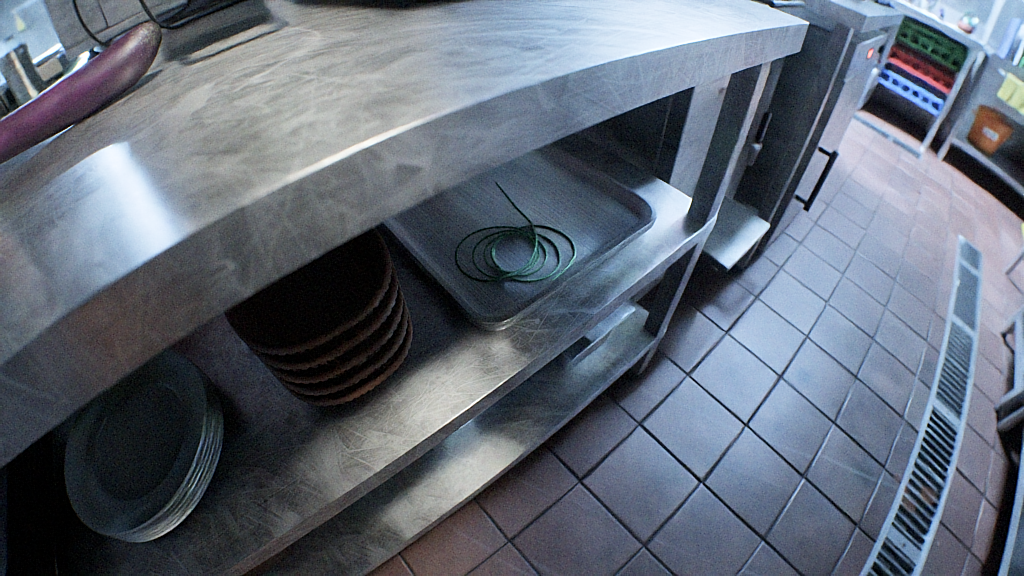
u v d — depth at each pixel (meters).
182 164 0.155
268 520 0.346
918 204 1.574
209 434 0.360
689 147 0.695
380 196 0.173
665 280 0.754
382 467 0.389
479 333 0.493
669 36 0.252
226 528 0.335
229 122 0.178
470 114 0.177
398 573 0.735
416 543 0.778
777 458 0.865
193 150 0.163
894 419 0.892
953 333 1.067
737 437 0.913
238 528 0.337
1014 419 0.743
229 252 0.138
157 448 0.348
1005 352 0.990
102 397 0.371
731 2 0.379
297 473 0.380
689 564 0.732
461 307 0.480
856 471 0.817
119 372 0.126
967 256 1.332
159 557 0.304
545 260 0.544
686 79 0.274
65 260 0.117
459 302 0.481
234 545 0.325
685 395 0.990
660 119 0.668
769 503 0.798
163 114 0.202
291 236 0.154
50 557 0.250
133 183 0.149
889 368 0.999
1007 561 0.458
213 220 0.127
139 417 0.369
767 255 1.306
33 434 0.103
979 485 0.716
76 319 0.103
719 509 0.803
